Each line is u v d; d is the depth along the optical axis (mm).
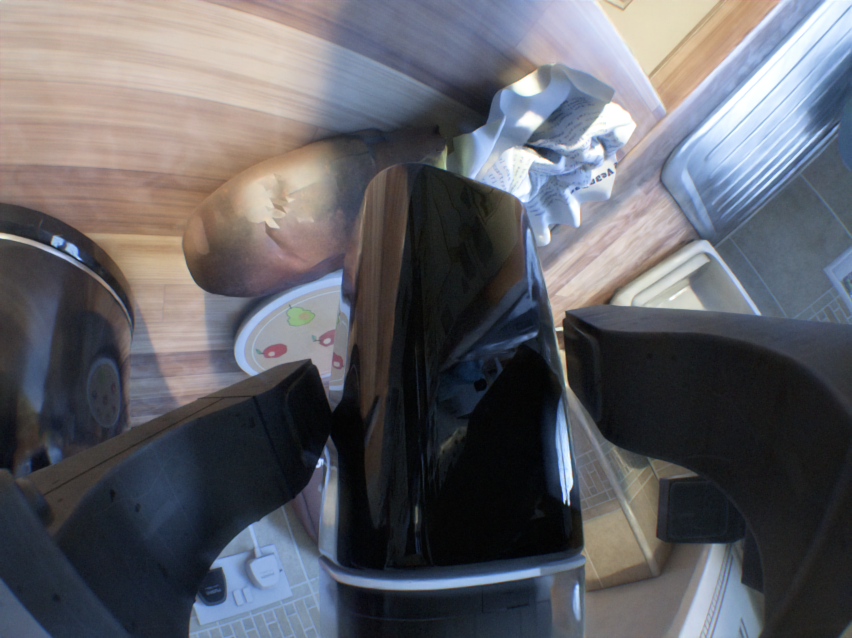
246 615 414
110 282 161
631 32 277
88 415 120
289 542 515
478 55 161
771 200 544
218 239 146
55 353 111
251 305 264
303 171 152
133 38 91
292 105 151
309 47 129
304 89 146
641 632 416
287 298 260
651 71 272
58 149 107
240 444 58
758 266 582
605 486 665
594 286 536
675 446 50
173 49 103
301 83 143
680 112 248
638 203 363
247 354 299
